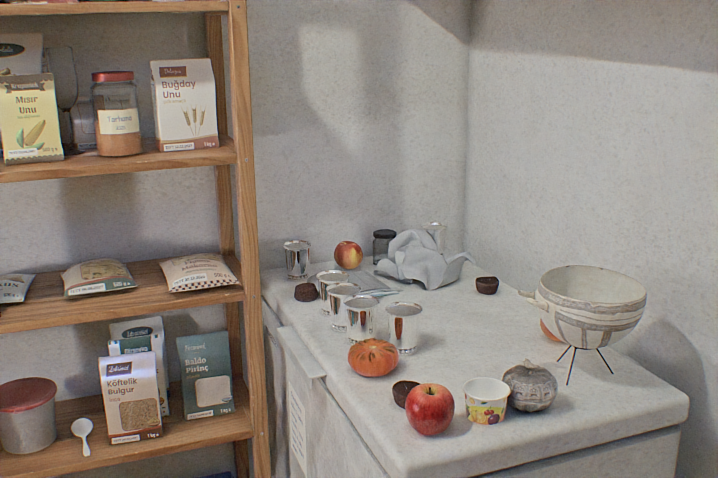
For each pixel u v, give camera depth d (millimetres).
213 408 1743
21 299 1526
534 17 1667
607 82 1461
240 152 1500
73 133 1566
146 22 1660
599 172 1517
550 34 1618
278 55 1786
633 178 1423
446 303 1647
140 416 1631
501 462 1123
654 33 1325
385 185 1983
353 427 1279
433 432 1121
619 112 1438
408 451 1092
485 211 1979
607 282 1343
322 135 1882
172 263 1657
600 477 1210
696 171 1270
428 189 2032
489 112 1901
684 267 1323
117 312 1504
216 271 1610
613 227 1495
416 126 1967
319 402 1454
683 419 1245
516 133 1793
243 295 1591
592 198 1548
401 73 1910
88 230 1742
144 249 1801
